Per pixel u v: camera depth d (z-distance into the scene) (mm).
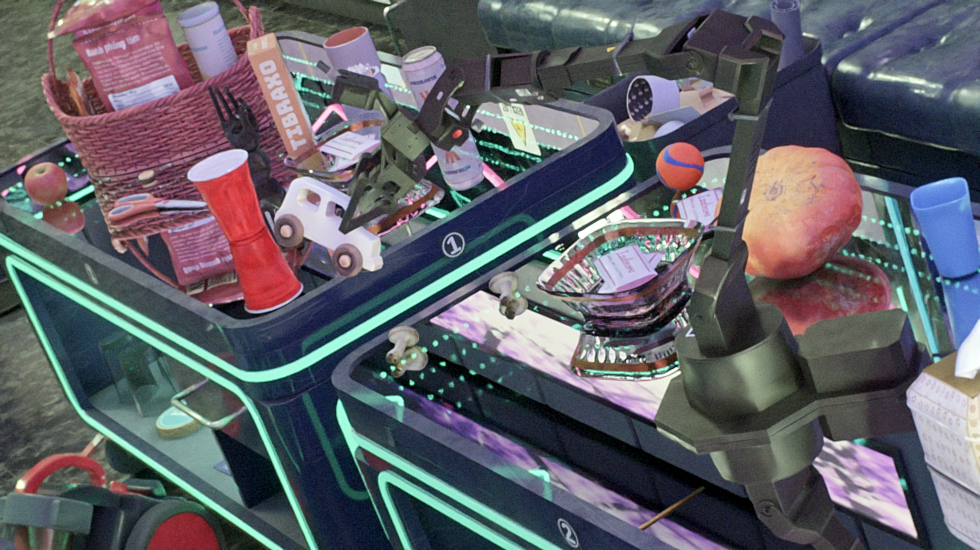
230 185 3569
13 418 4881
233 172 3564
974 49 3791
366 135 3700
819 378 2579
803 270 2843
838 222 2827
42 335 4327
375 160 2667
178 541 3845
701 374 2597
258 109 4064
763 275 2874
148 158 4058
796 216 2823
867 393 2555
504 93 2574
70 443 4676
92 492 3812
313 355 3329
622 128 3881
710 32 2435
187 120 4025
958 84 3705
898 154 3965
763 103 2453
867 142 4026
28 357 5153
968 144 3693
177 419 4151
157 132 4031
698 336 2595
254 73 4049
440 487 2867
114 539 3804
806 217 2820
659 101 3820
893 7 4080
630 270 2929
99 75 4034
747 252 2614
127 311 3717
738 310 2617
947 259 2724
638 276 2912
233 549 4058
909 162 3949
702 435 2591
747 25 2448
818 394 2587
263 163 3871
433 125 2589
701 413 2636
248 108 3857
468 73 2586
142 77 4027
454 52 5185
